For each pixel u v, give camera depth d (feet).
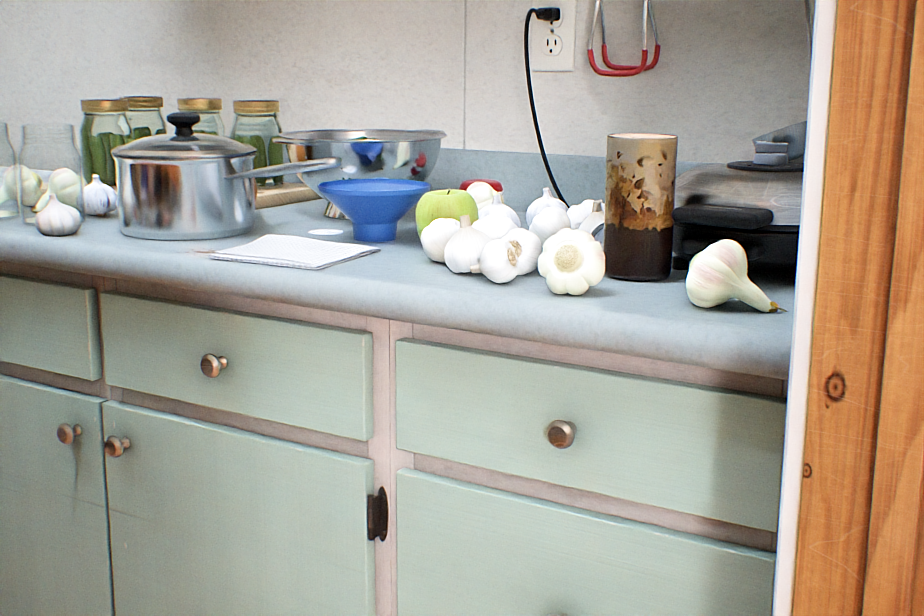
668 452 3.429
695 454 3.383
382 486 4.123
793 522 2.688
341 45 6.043
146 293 4.601
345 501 4.150
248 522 4.435
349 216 4.596
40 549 5.180
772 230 3.726
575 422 3.580
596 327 3.335
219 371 4.282
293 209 5.571
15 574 5.317
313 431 4.256
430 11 5.718
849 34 2.415
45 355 4.912
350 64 6.035
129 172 4.596
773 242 3.734
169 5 6.640
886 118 2.406
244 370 4.301
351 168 5.018
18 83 7.464
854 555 2.611
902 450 2.475
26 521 5.198
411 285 3.721
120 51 6.918
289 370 4.180
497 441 3.750
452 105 5.748
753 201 3.727
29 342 4.954
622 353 3.317
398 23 5.830
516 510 3.759
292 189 5.831
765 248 3.724
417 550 4.012
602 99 5.313
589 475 3.588
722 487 3.356
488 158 5.622
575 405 3.569
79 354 4.792
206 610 4.656
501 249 3.723
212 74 6.559
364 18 5.935
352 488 4.120
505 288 3.700
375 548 4.197
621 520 3.590
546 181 5.475
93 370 4.781
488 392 3.734
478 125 5.689
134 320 4.574
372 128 6.033
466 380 3.771
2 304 5.007
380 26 5.892
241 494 4.428
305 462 4.220
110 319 4.649
